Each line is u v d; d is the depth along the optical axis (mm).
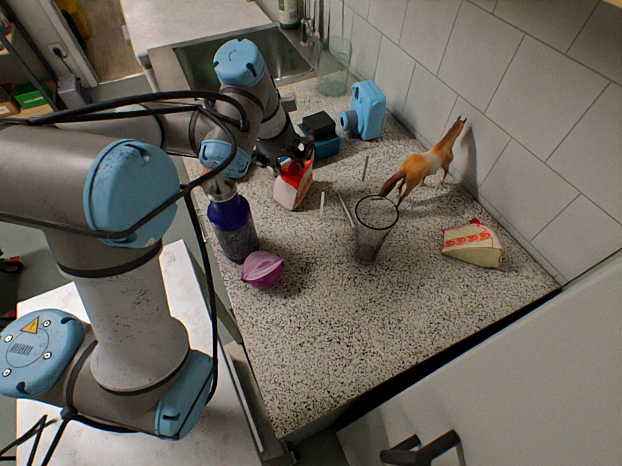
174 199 245
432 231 673
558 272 596
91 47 2910
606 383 105
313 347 540
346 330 556
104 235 198
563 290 603
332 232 673
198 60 1184
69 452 447
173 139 400
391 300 586
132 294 253
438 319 566
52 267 1620
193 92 248
